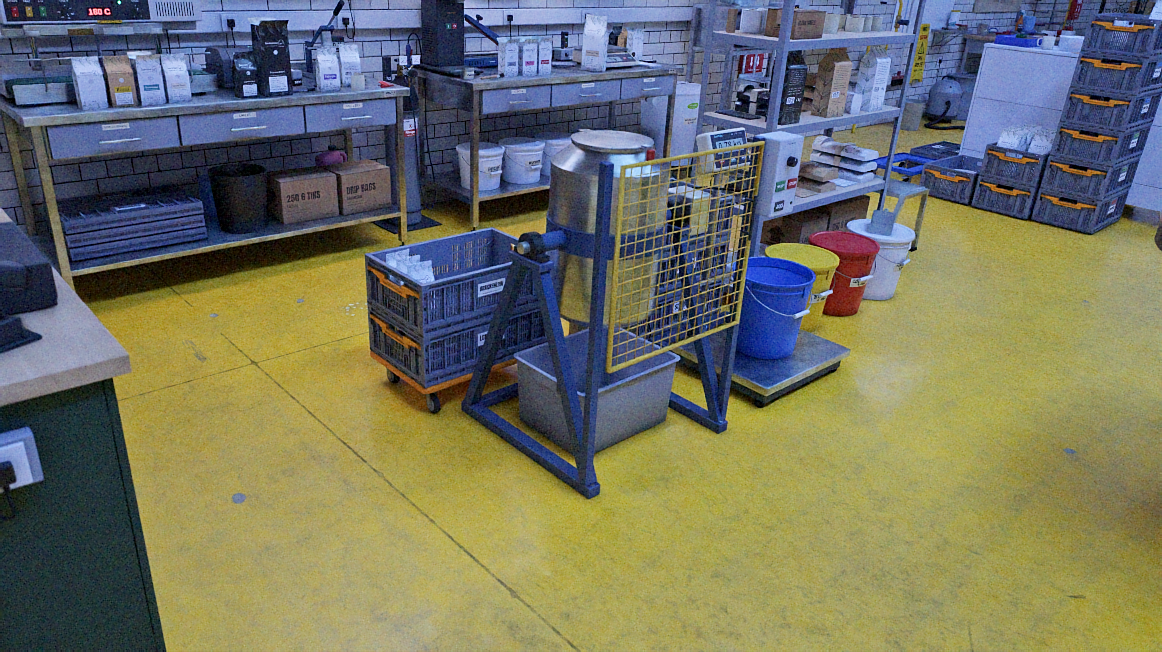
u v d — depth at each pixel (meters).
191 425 3.031
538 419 3.073
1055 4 11.331
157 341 3.623
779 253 4.019
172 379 3.329
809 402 3.416
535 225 5.364
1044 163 5.928
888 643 2.232
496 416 3.116
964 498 2.856
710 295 4.049
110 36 4.097
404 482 2.780
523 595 2.328
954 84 9.383
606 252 2.421
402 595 2.305
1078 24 12.114
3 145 3.956
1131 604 2.417
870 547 2.593
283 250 4.721
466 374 3.210
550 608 2.288
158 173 4.456
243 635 2.147
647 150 2.653
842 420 3.296
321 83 4.226
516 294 2.829
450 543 2.512
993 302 4.534
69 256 3.830
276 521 2.565
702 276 3.760
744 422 3.245
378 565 2.409
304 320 3.891
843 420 3.297
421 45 5.233
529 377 3.039
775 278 3.649
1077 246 5.530
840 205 4.592
